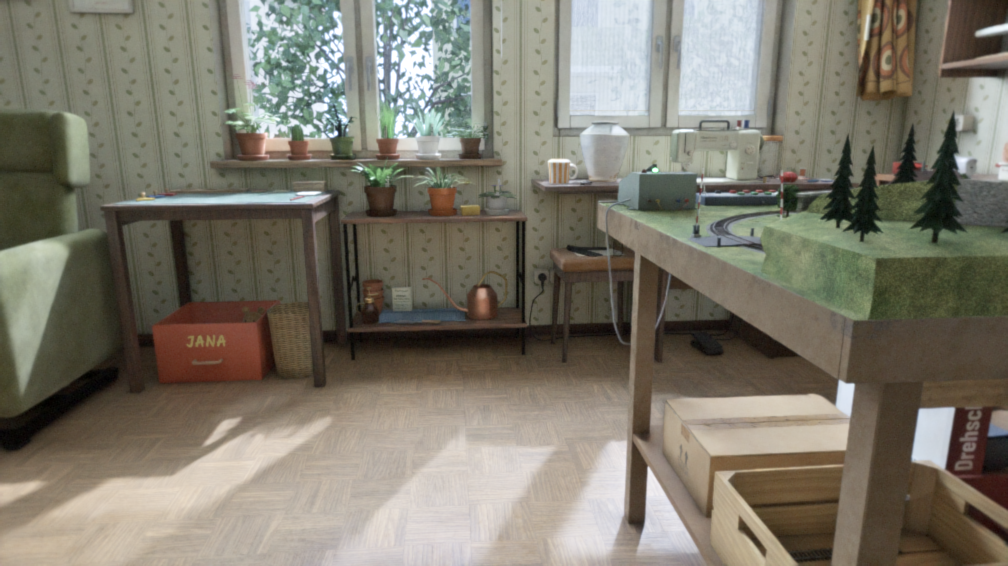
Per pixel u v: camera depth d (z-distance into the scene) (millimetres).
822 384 2515
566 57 2962
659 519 1637
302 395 2426
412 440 2065
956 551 1084
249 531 1594
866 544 681
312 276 2405
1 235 2343
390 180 2926
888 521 677
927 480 1134
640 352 1514
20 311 1936
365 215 2793
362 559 1487
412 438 2079
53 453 1989
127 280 2371
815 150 3057
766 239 735
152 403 2358
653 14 2963
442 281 3052
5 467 1906
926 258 552
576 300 3128
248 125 2695
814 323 620
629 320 3174
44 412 2185
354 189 2922
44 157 2327
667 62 3028
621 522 1625
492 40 2893
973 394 664
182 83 2762
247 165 2764
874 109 3036
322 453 1983
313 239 2375
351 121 2869
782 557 894
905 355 570
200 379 2561
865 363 569
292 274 2986
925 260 553
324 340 3064
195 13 2705
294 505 1705
